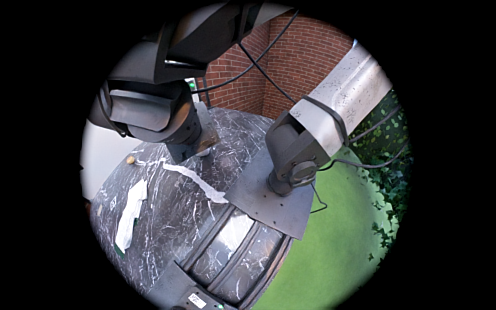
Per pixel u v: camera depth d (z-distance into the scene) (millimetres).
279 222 149
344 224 707
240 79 949
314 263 511
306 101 72
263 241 154
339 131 57
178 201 197
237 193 195
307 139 66
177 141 75
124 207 146
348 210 811
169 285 55
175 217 171
